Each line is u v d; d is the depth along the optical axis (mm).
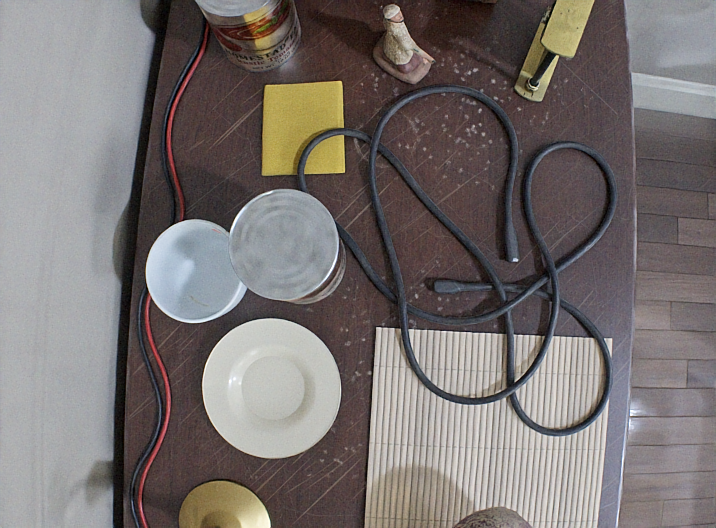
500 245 534
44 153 397
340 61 551
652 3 964
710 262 1396
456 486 512
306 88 544
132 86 540
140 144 576
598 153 535
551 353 522
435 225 536
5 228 355
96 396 505
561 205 538
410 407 519
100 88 474
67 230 442
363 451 518
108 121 498
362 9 556
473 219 537
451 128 545
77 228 459
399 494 511
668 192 1412
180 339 527
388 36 501
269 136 538
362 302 530
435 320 521
